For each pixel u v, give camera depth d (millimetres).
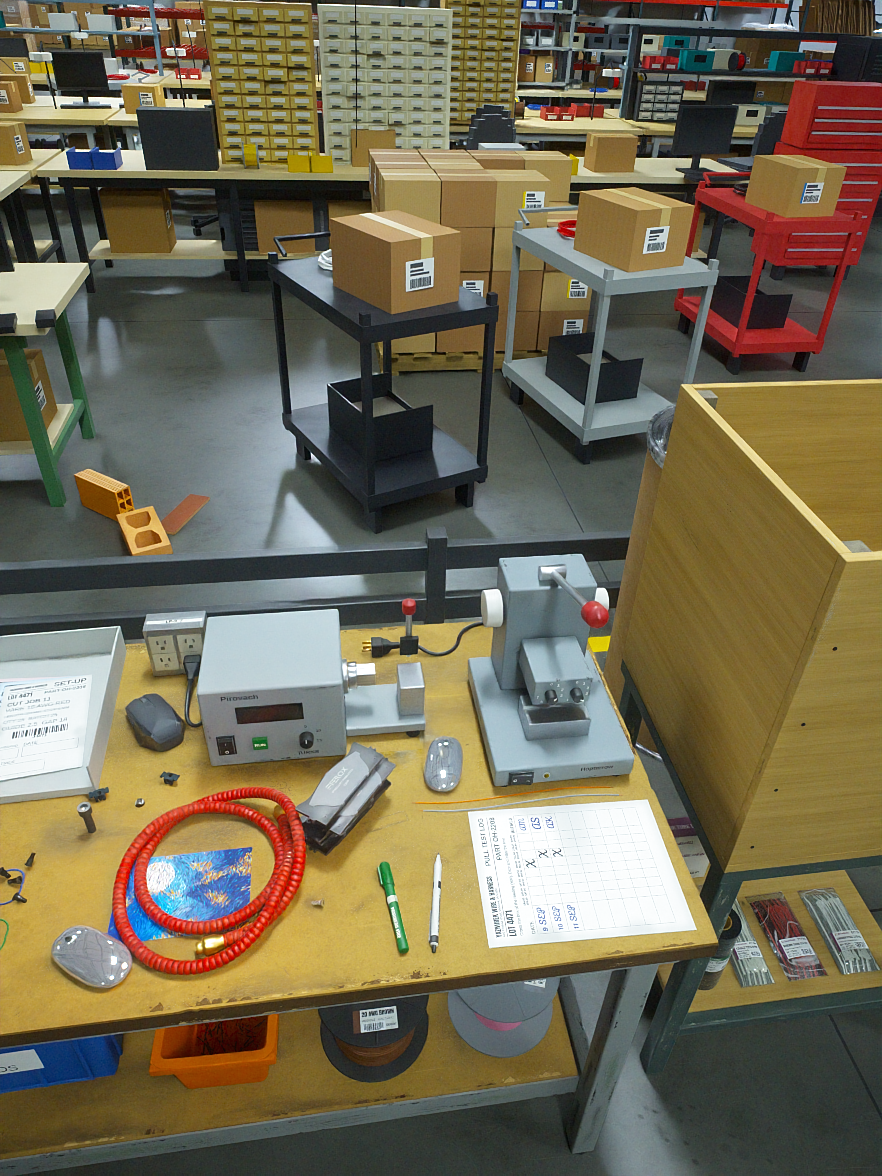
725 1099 1650
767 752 1093
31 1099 1392
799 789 1142
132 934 1030
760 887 1848
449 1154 1556
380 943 1049
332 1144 1562
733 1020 1605
